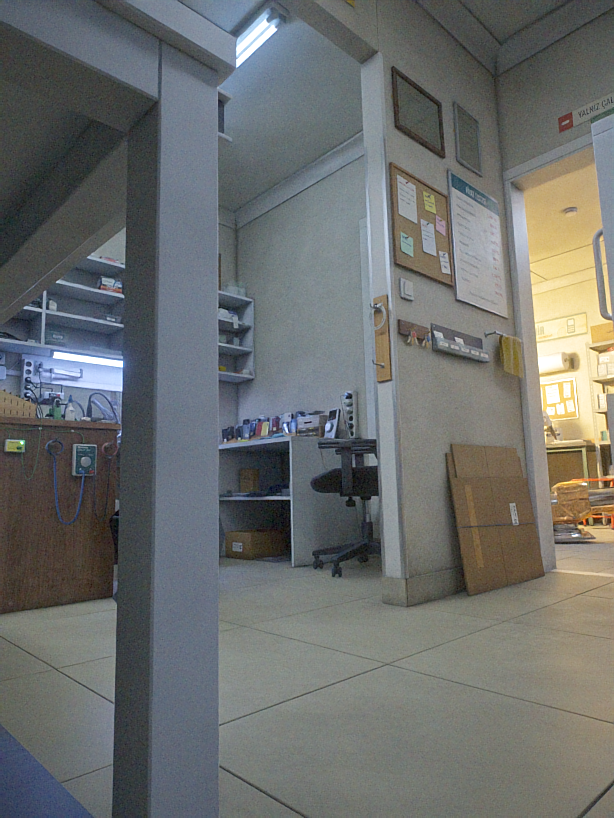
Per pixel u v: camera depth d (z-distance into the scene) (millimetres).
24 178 551
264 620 1913
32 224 569
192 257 379
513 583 2471
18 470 2215
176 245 372
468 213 2767
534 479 2845
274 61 3189
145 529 342
